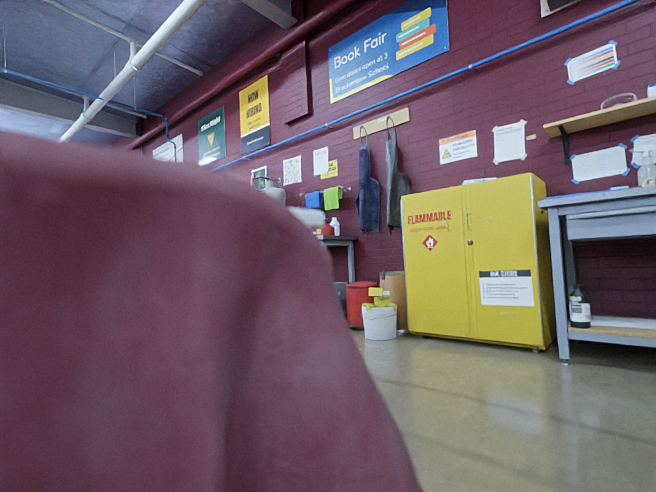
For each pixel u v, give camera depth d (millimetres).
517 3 2541
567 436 1155
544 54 2427
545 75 2422
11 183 394
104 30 4571
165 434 513
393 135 3138
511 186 2150
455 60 2838
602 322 1956
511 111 2562
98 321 491
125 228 500
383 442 724
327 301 778
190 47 4889
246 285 648
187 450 514
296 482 668
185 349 531
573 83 2316
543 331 2074
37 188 411
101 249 483
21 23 4468
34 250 422
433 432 1212
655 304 2057
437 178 2936
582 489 900
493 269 2219
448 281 2413
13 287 410
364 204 3280
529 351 2152
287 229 714
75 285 464
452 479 956
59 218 435
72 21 4421
